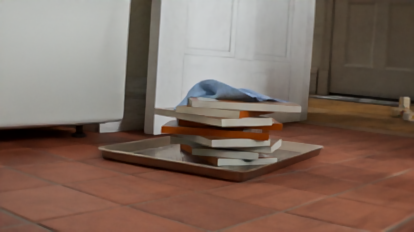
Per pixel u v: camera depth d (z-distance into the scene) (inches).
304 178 43.16
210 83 49.12
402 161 54.07
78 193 33.80
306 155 51.10
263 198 35.76
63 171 39.95
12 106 45.93
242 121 44.32
